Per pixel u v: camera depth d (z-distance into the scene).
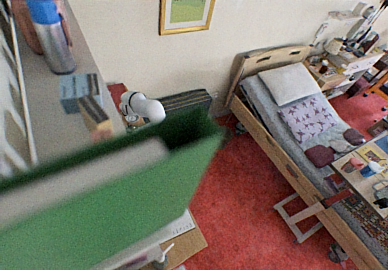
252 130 2.259
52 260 0.253
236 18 1.739
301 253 1.984
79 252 0.285
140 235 0.403
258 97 2.126
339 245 1.875
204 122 0.267
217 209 2.094
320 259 1.982
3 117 0.428
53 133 0.554
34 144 0.527
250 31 1.932
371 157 1.547
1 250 0.173
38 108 0.593
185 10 1.461
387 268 1.514
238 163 2.467
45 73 0.677
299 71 2.294
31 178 0.188
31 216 0.159
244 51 2.106
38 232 0.183
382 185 1.417
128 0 1.248
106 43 1.380
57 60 0.635
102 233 0.276
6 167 0.334
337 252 1.858
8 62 0.603
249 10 1.741
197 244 1.082
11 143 0.424
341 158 1.498
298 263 1.927
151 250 0.697
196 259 1.801
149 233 0.434
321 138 2.075
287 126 2.012
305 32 2.359
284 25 2.096
